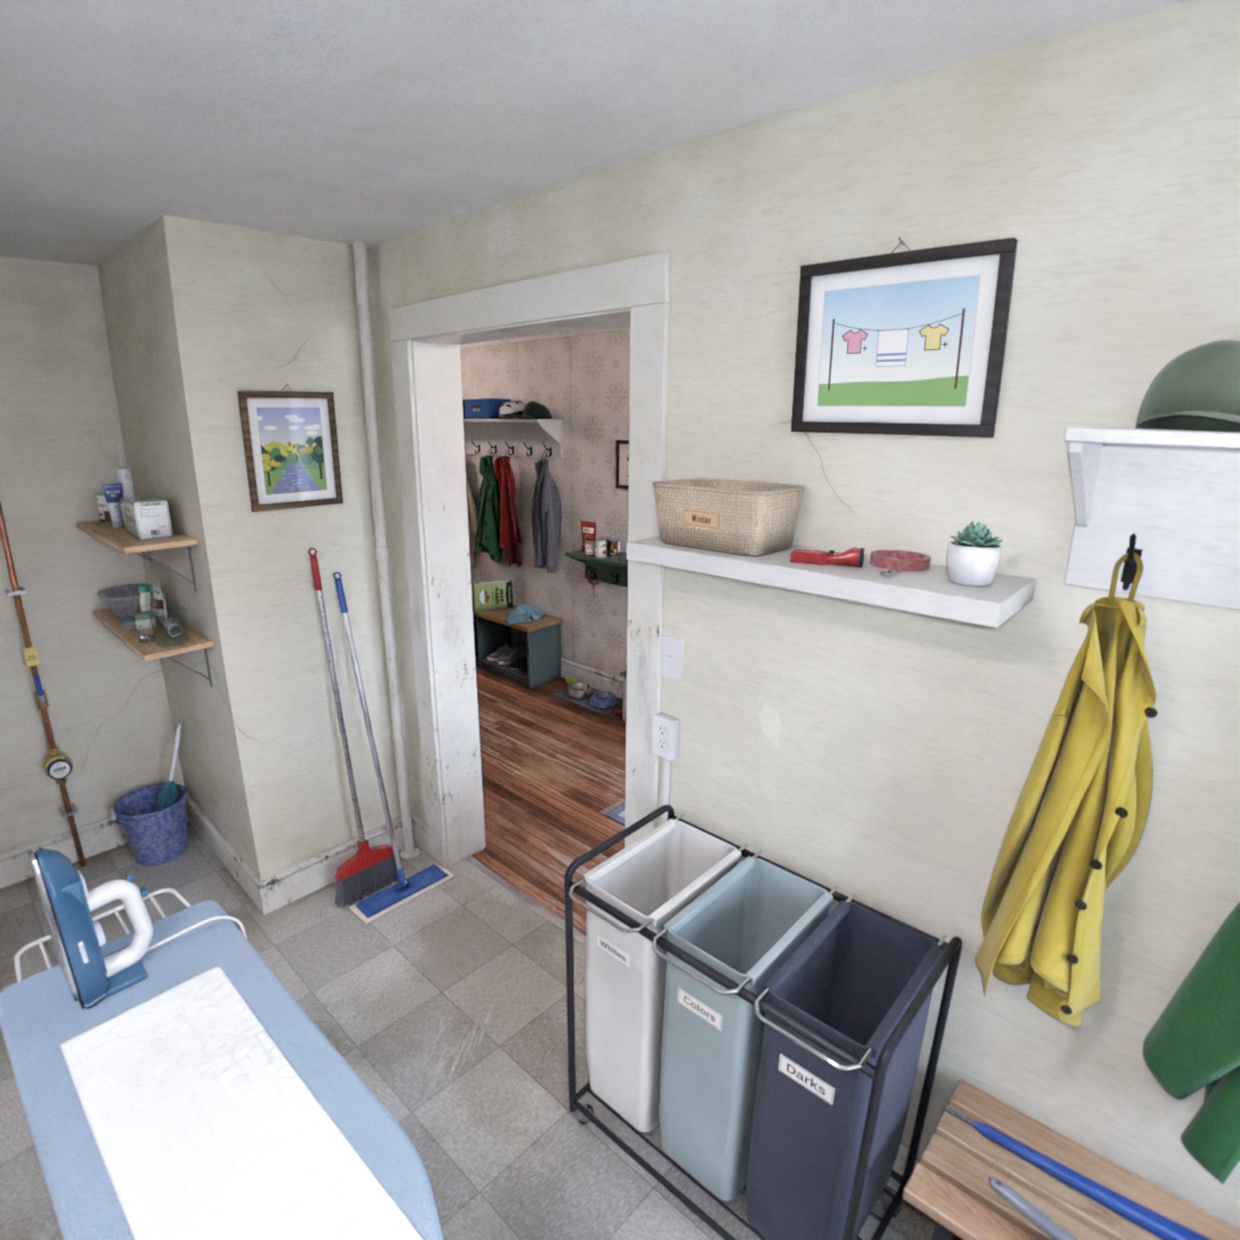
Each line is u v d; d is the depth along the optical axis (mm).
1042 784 1110
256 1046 1041
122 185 1685
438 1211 1587
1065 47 1002
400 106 1300
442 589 2614
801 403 1409
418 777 2923
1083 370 1082
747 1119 1409
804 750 1589
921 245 1208
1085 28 980
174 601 2631
